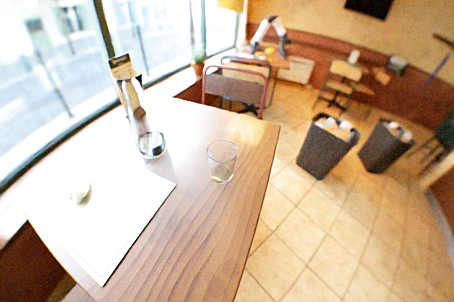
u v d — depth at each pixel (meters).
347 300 0.677
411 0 1.288
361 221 1.043
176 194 0.364
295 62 2.566
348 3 1.687
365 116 2.381
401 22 1.537
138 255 0.260
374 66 2.109
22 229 0.334
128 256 0.256
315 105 2.458
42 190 0.319
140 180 0.380
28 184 0.327
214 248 0.284
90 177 0.370
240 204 0.356
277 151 1.578
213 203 0.354
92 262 0.232
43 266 0.498
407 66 1.855
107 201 0.328
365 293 0.689
